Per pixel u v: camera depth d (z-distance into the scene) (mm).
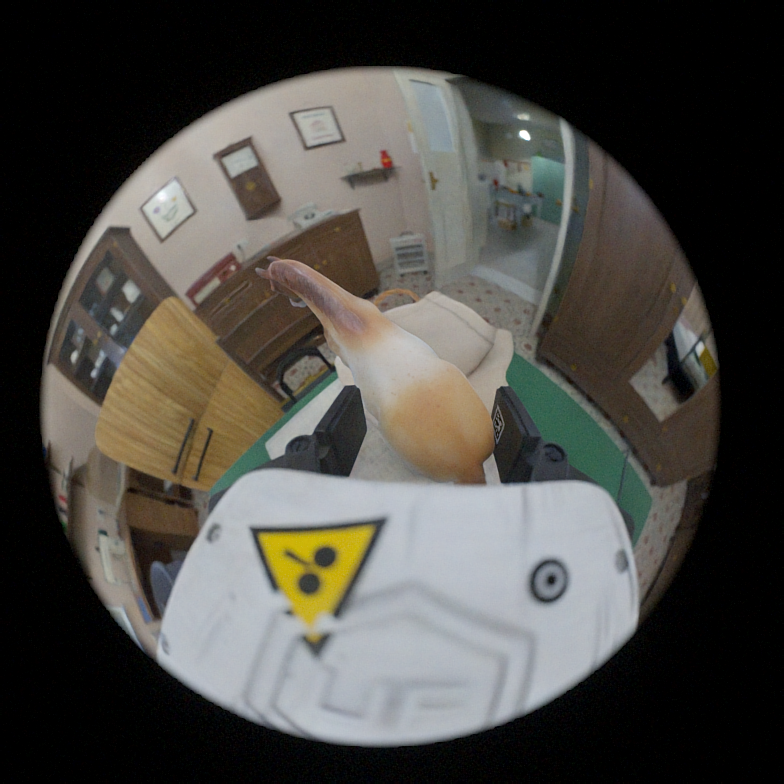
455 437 80
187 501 1151
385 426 88
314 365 1558
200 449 547
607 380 659
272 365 1708
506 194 1709
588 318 597
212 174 394
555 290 1083
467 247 1443
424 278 1818
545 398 316
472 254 1588
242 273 919
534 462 56
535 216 2876
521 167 1868
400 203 1502
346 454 90
